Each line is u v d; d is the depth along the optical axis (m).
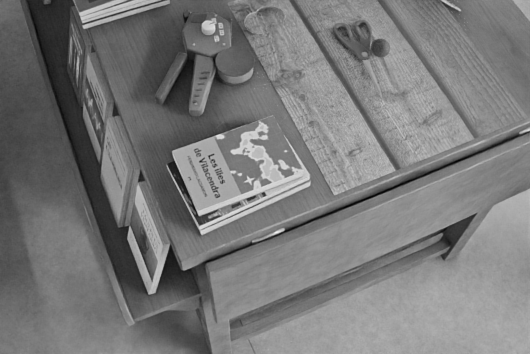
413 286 1.992
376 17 1.360
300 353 1.886
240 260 1.120
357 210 1.170
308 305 1.852
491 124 1.231
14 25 2.497
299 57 1.302
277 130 1.152
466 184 1.287
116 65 1.287
